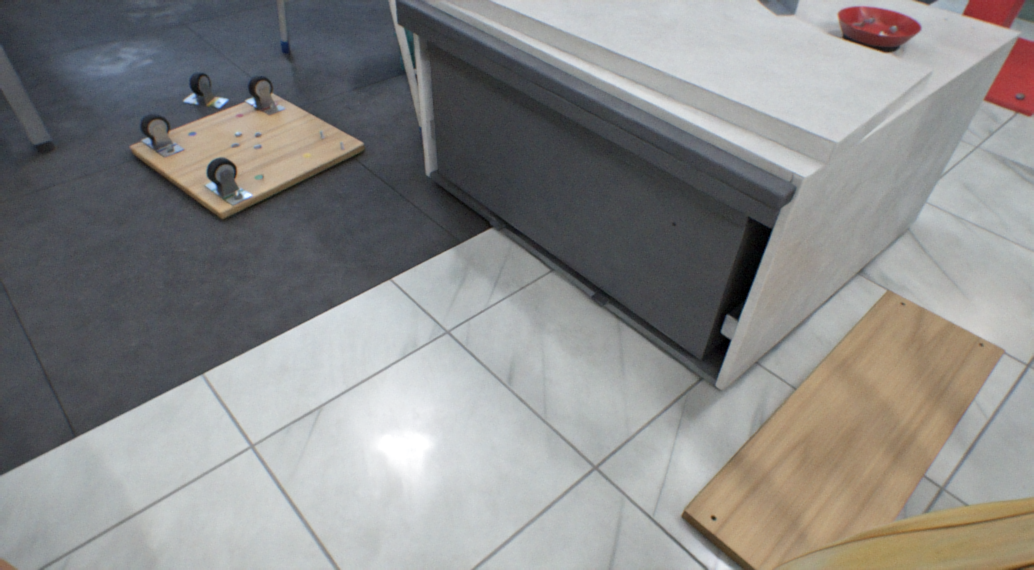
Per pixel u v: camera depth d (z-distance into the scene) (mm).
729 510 748
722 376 860
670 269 842
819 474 786
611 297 985
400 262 1073
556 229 992
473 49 897
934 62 853
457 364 917
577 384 898
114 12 1792
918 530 252
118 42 1652
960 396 883
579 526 746
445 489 775
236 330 949
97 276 1022
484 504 762
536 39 863
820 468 793
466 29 904
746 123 701
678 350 911
